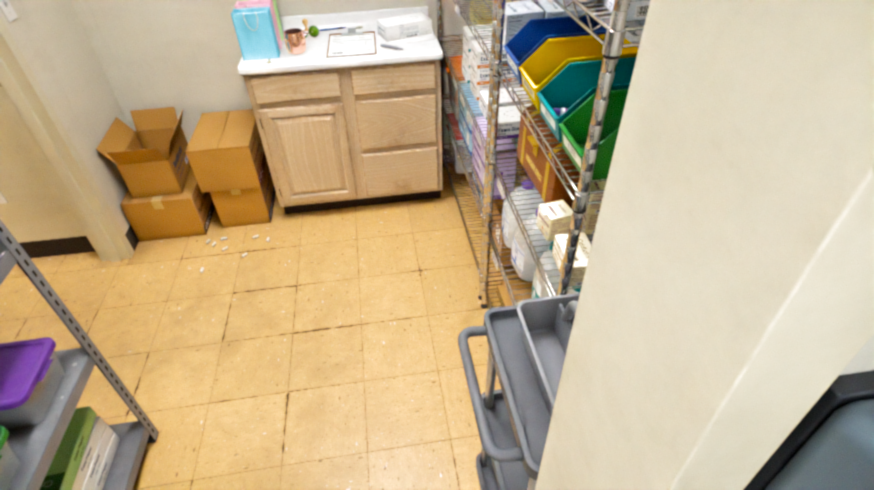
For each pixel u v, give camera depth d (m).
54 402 1.441
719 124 0.212
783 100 0.179
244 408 2.000
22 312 2.425
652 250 0.276
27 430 1.379
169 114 2.795
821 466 0.252
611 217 0.320
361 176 2.771
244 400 2.027
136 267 2.639
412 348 2.195
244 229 2.853
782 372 0.221
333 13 2.631
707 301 0.234
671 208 0.254
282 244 2.746
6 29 1.979
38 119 2.168
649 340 0.291
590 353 0.382
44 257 2.719
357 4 2.633
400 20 2.485
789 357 0.214
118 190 2.669
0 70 2.015
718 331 0.229
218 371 2.136
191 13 2.555
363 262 2.619
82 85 2.461
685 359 0.257
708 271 0.231
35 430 1.379
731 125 0.206
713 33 0.210
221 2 2.542
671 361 0.271
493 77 1.648
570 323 1.081
